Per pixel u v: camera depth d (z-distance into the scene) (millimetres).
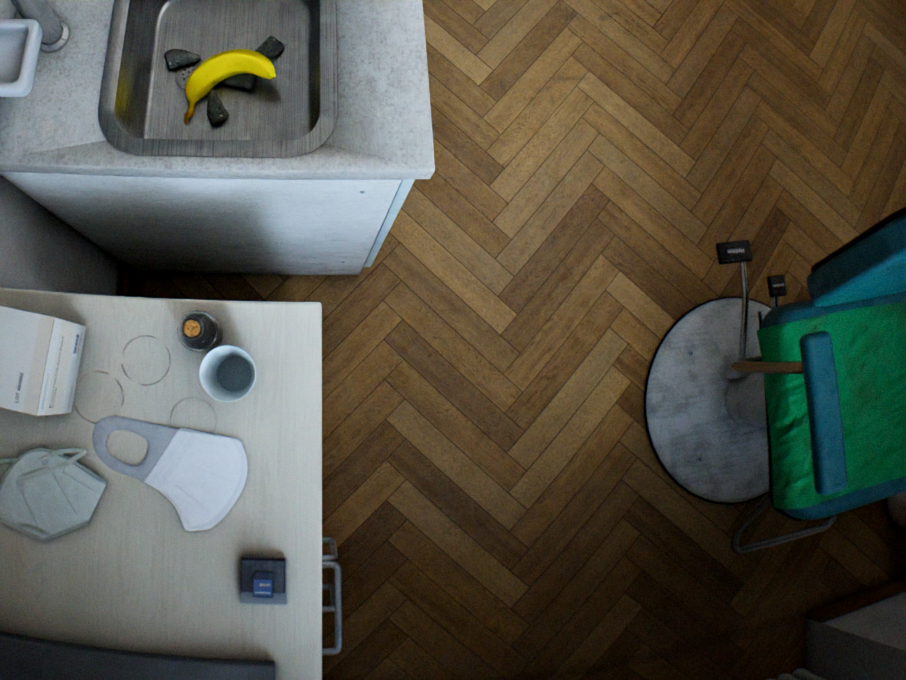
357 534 1403
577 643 1257
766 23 2052
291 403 796
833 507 958
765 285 1661
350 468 1478
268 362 820
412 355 1604
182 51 1093
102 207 1094
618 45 2007
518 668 1235
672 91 1937
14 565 685
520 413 1534
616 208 1774
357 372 1585
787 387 1080
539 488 1446
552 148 1855
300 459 764
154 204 1065
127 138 912
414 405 1548
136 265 1620
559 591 1323
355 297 1671
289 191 983
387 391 1564
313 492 745
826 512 957
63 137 912
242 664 628
